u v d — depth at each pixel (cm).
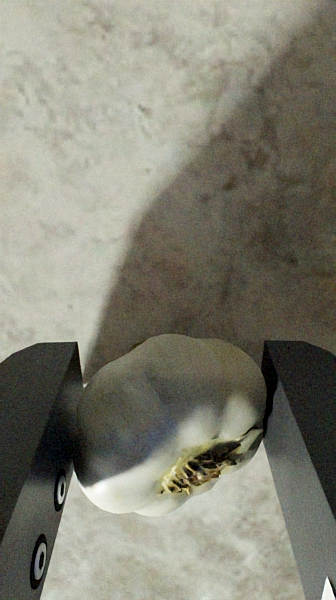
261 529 12.2
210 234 11.2
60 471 8.4
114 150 10.9
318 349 9.7
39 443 7.1
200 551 12.2
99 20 10.5
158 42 10.6
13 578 5.9
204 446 8.2
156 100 10.8
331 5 10.6
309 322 11.6
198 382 7.7
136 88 10.7
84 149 10.8
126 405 7.7
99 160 10.9
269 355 9.6
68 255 11.1
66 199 11.0
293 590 12.5
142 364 8.1
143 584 12.3
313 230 11.3
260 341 11.6
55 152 10.8
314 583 6.6
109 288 11.3
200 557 12.3
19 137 10.8
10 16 10.4
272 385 9.3
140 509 9.1
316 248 11.3
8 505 6.0
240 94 10.8
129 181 11.0
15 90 10.6
